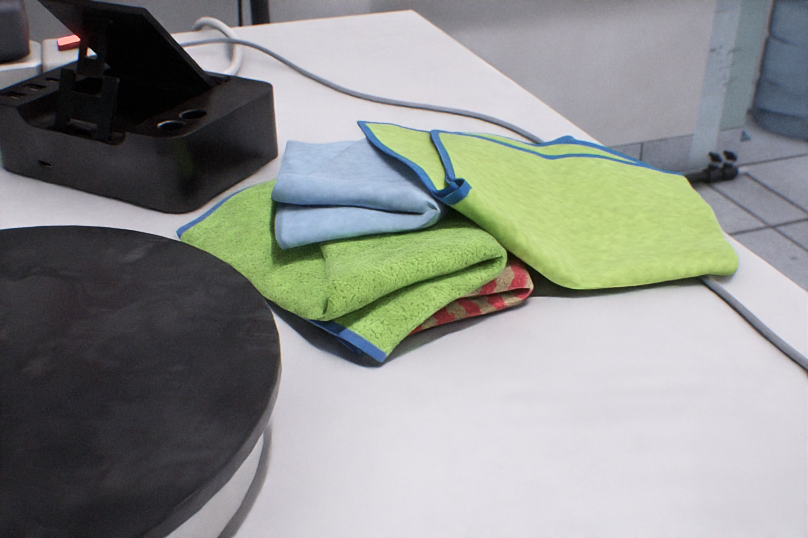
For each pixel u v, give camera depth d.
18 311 0.315
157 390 0.278
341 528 0.283
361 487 0.298
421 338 0.371
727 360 0.358
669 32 2.054
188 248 0.354
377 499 0.293
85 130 0.474
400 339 0.354
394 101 0.598
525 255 0.386
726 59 2.149
